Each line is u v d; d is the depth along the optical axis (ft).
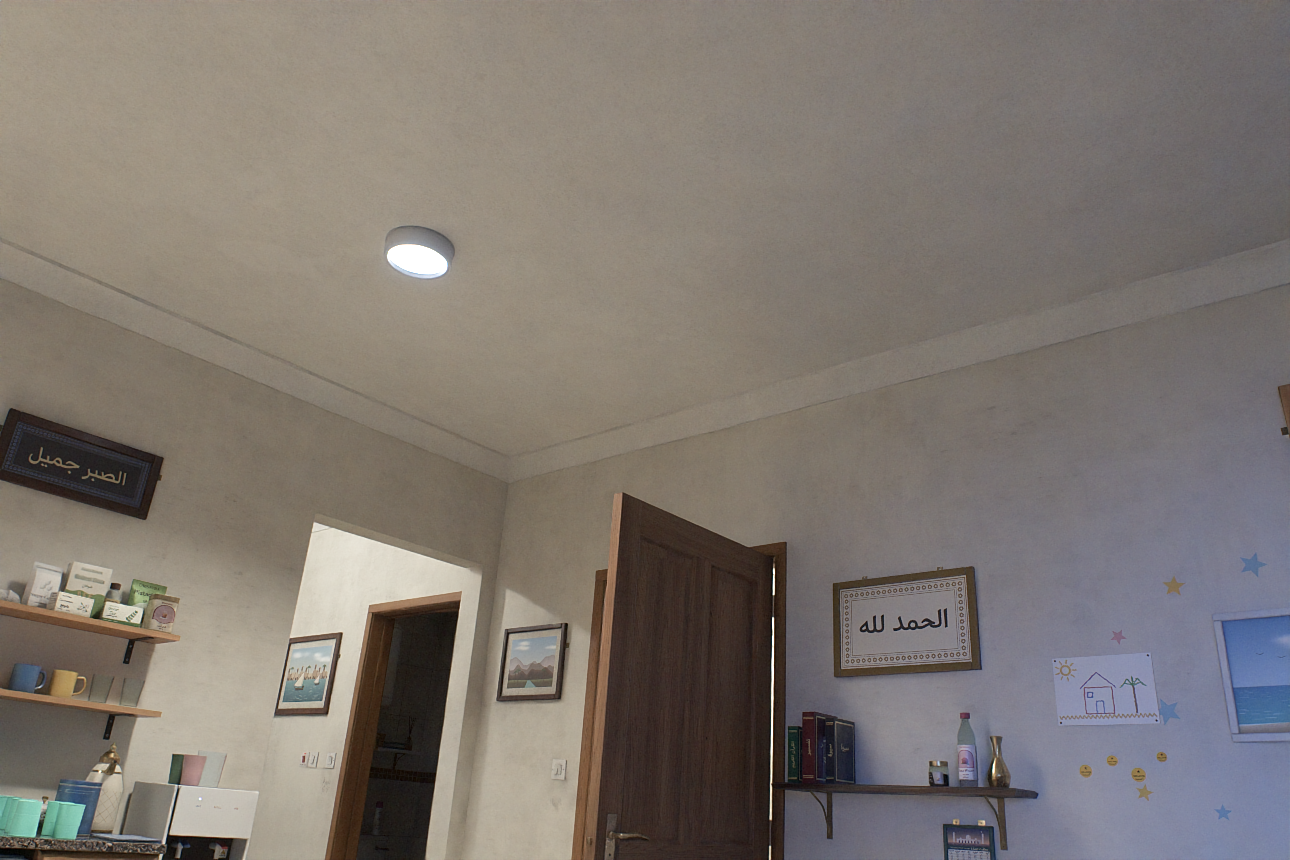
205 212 10.000
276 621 12.692
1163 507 9.363
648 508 10.492
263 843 17.804
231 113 8.490
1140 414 9.838
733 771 10.689
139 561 11.453
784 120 8.146
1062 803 9.018
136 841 9.304
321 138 8.753
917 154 8.434
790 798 10.951
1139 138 8.019
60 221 10.317
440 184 9.308
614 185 9.153
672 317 11.494
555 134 8.511
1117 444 9.891
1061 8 6.812
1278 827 7.814
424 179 9.248
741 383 13.086
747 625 11.540
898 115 7.988
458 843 14.179
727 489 13.262
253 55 7.792
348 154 8.952
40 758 10.143
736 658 11.210
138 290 11.690
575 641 14.183
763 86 7.783
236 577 12.386
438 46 7.590
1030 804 9.208
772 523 12.537
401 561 18.015
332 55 7.747
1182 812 8.327
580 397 13.878
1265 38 6.898
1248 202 8.694
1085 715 9.153
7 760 9.892
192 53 7.803
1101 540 9.657
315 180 9.365
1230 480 9.034
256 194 9.643
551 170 8.998
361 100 8.239
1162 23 6.858
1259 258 9.365
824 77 7.640
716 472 13.510
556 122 8.360
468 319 11.872
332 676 18.100
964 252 9.803
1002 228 9.369
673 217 9.580
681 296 11.019
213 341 12.660
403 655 23.989
